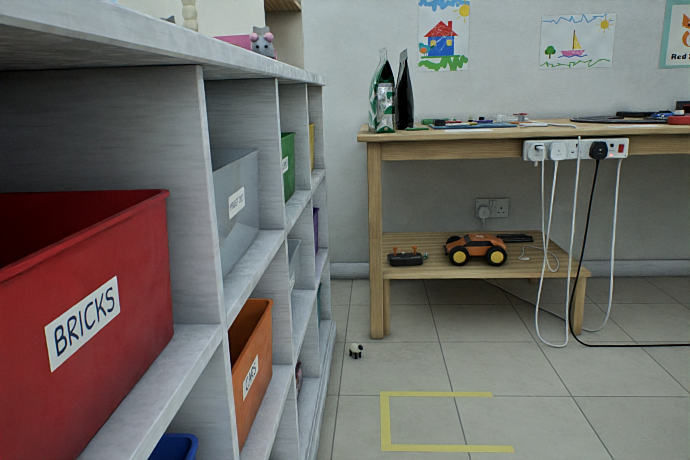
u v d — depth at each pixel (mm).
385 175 2314
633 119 1957
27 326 288
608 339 1766
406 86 1732
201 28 1047
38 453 301
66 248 325
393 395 1477
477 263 1858
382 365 1644
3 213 505
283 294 968
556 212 2310
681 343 1722
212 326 543
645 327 1845
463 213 2336
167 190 489
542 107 2201
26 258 285
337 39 2181
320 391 1420
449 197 2322
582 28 2112
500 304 2084
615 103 2179
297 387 1341
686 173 2234
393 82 1631
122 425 381
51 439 313
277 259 951
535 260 1870
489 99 2205
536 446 1247
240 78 856
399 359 1678
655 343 1728
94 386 362
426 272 1782
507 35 2137
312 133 1606
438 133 1602
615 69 2146
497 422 1343
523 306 2058
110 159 511
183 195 516
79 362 342
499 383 1521
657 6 2077
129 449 354
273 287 966
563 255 1916
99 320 367
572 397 1441
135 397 416
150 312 456
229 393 574
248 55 624
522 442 1263
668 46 2110
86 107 499
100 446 358
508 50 2152
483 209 2292
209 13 1038
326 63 2208
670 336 1773
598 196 2281
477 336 1818
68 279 328
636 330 1824
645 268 2336
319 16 2162
